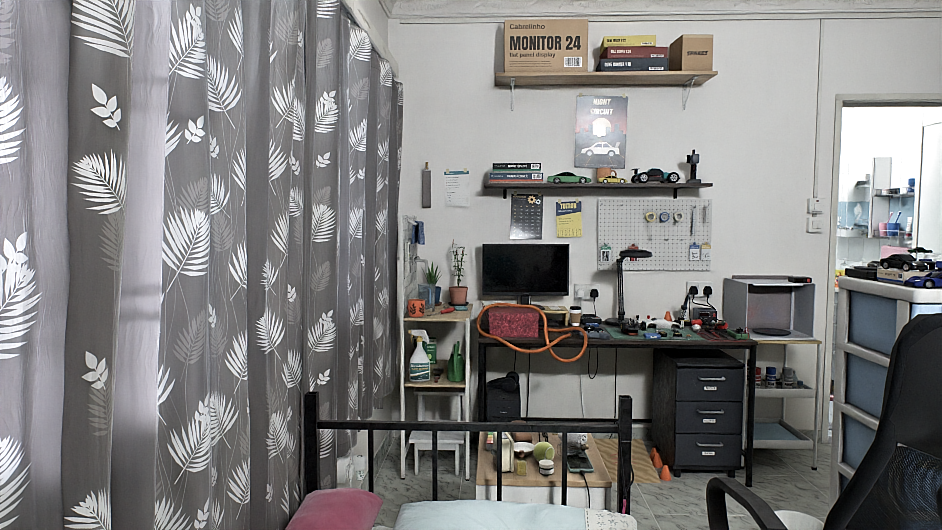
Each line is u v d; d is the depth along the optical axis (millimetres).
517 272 3464
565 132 3532
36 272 699
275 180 1469
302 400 1694
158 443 1026
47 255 718
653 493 2945
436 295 3465
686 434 3076
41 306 710
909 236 4140
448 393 3277
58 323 738
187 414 1038
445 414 3680
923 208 3854
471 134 3554
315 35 1689
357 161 2306
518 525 1442
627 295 3585
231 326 1271
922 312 1735
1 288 654
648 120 3509
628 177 3536
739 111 3485
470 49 3520
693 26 3462
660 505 2822
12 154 654
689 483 3056
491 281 3470
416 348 3114
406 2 3462
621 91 3503
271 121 1458
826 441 3589
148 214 913
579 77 3315
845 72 3447
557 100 3521
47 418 733
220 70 1209
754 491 2967
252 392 1424
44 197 712
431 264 3618
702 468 3104
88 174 762
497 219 3584
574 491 1764
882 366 1911
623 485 1660
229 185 1241
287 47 1480
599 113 3515
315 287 1858
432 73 3538
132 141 895
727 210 3527
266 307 1461
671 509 2783
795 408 3593
